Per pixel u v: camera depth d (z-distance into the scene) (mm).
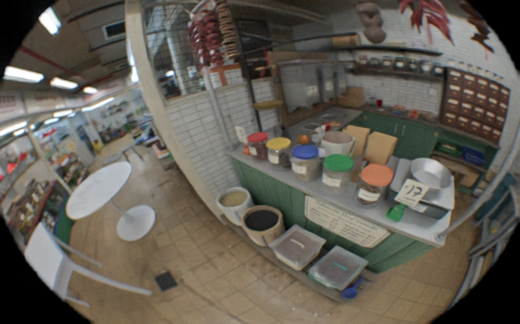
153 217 1500
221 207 1019
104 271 669
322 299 582
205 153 1038
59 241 411
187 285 767
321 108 1678
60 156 1989
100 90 4311
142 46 544
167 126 819
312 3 1326
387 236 432
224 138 1095
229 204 1089
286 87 1187
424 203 359
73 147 2883
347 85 1885
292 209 894
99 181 1139
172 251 1101
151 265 915
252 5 800
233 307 592
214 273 901
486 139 535
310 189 663
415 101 1296
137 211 1583
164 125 805
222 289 754
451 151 969
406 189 357
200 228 1371
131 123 6900
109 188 1009
